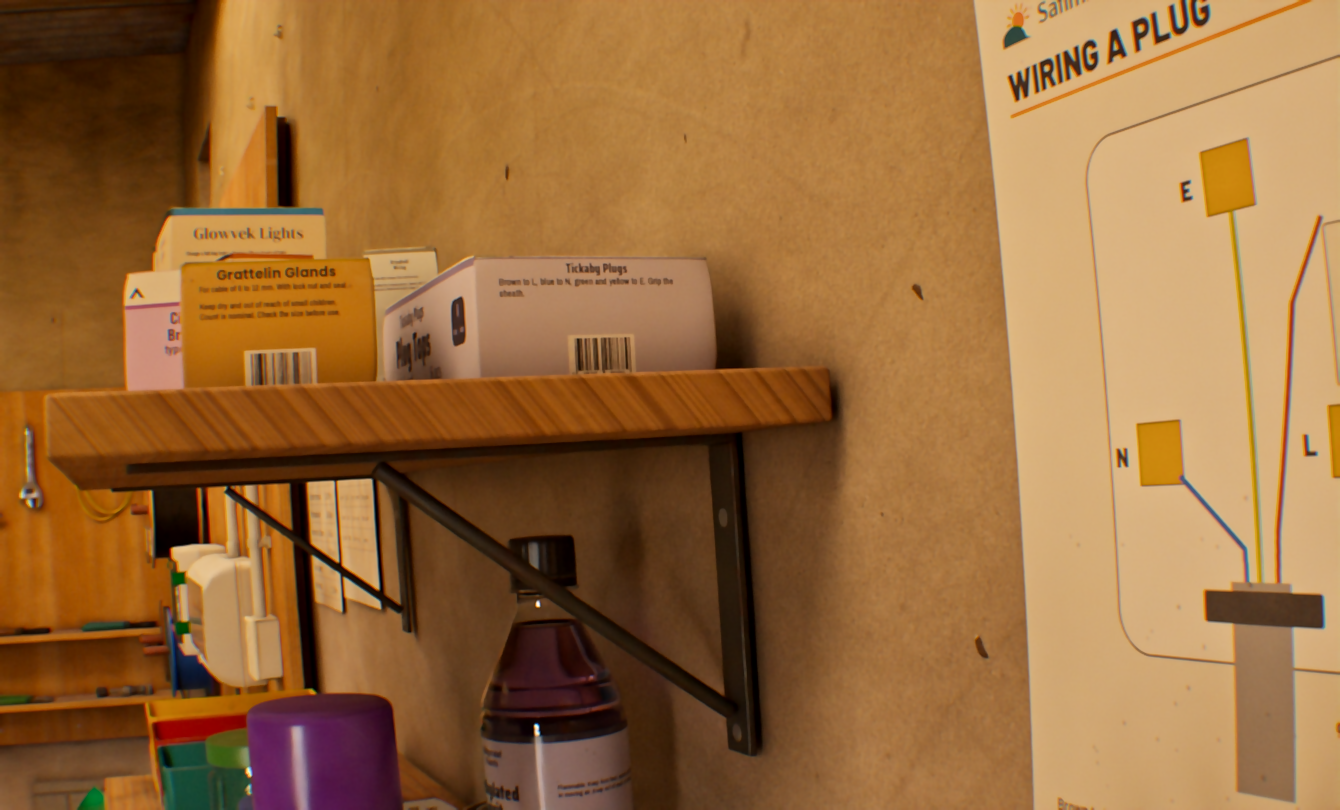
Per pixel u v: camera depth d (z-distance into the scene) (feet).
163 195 12.815
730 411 1.747
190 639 8.345
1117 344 1.308
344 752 1.677
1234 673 1.169
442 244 3.681
